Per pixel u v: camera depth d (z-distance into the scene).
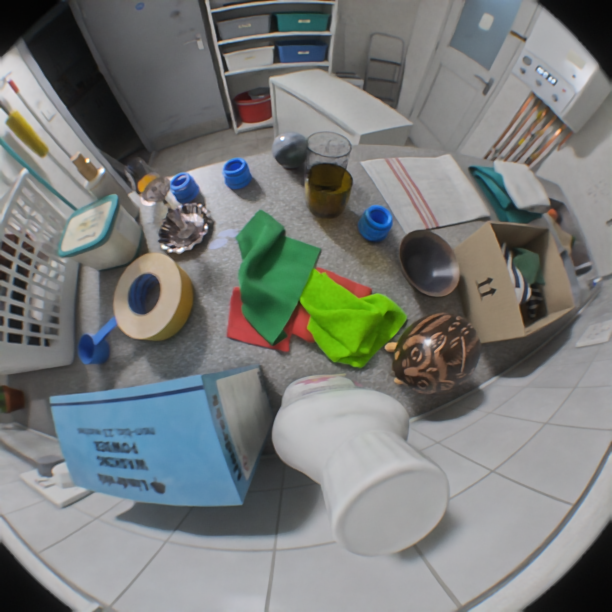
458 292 0.359
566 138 0.325
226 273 0.366
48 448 0.197
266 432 0.229
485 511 0.071
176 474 0.102
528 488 0.062
